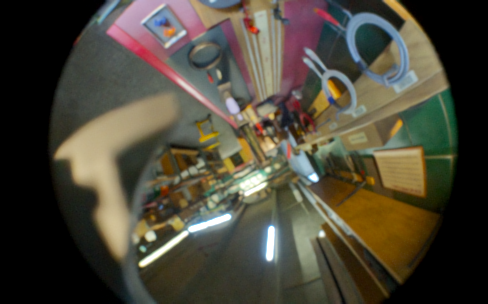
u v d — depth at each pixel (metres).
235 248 2.960
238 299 0.983
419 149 0.165
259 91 0.631
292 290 0.919
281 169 7.049
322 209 1.257
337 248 0.801
